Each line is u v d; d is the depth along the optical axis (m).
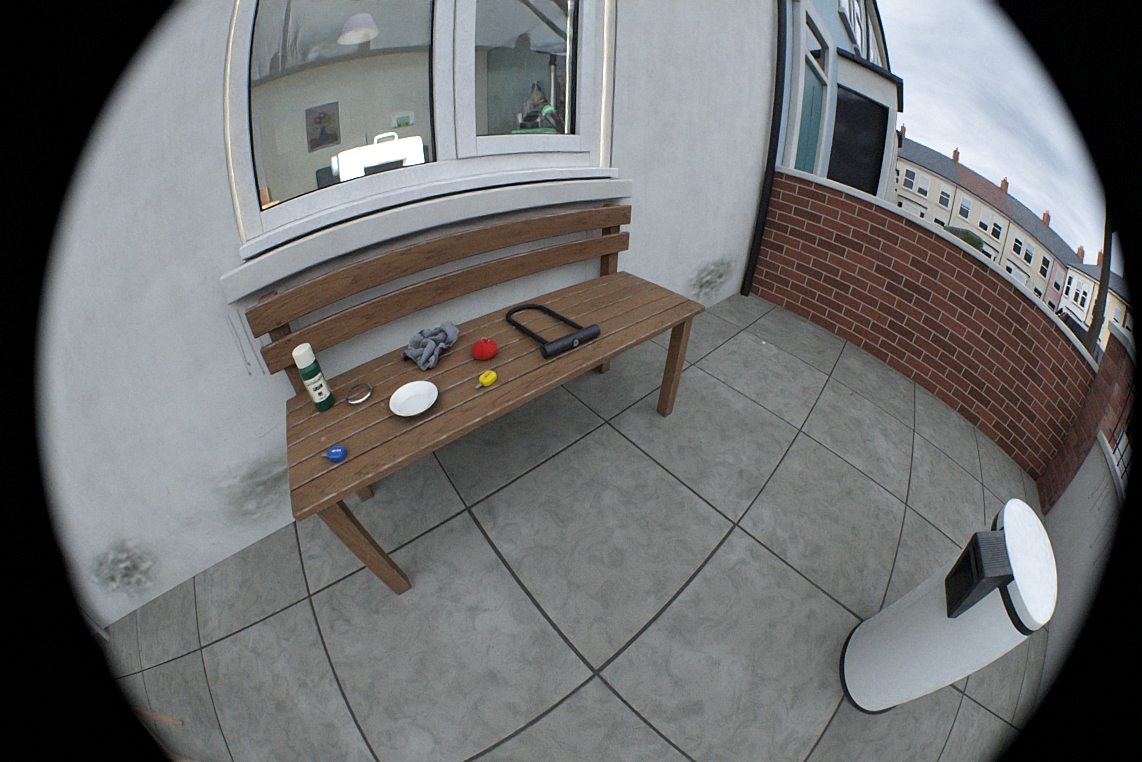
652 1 0.761
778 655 0.617
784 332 1.963
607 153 1.088
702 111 1.240
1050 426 0.622
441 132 0.730
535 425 1.281
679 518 0.980
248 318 0.493
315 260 0.594
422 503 0.981
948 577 0.325
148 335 0.317
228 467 0.608
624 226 1.300
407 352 0.753
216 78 0.193
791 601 0.733
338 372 0.801
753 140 1.626
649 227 1.403
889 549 0.792
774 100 1.520
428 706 0.517
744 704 0.531
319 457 0.530
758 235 2.089
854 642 0.553
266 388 0.650
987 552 0.228
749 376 1.568
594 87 0.935
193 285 0.397
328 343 0.669
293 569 0.709
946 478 0.977
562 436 1.241
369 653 0.588
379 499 0.971
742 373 1.586
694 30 0.942
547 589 0.802
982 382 1.140
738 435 1.256
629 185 1.138
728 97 1.297
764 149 1.759
